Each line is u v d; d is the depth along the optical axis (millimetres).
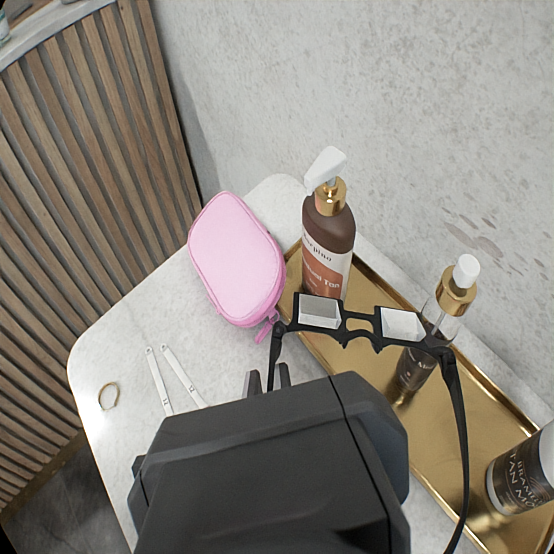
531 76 219
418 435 321
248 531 70
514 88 235
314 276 372
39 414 935
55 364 907
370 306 404
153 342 399
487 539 264
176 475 103
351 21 332
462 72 265
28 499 1061
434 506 288
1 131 552
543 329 307
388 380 354
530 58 214
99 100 684
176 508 90
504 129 257
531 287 300
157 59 740
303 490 88
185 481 100
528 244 284
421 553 268
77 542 1002
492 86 249
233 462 104
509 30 217
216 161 837
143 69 727
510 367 367
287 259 446
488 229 315
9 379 810
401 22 288
